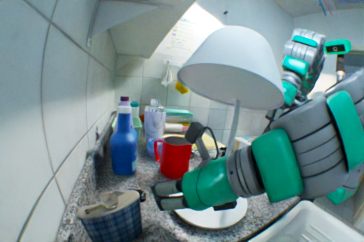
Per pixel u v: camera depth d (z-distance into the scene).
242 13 1.106
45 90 0.117
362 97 0.056
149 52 0.751
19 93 0.070
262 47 0.166
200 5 0.953
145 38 0.516
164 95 1.060
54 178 0.132
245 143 1.253
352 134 0.060
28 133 0.087
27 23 0.053
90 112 0.340
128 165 0.359
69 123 0.200
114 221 0.140
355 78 0.060
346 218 0.670
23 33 0.054
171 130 0.814
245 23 1.148
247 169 0.121
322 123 0.077
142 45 0.616
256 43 0.165
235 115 0.304
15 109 0.066
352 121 0.060
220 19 1.050
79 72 0.227
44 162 0.114
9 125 0.058
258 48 0.161
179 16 0.322
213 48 0.172
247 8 1.109
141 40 0.541
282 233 0.246
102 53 0.398
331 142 0.071
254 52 0.156
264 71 0.147
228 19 1.075
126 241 0.161
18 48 0.054
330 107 0.073
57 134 0.155
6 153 0.052
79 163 0.242
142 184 0.340
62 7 0.099
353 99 0.064
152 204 0.275
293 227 0.243
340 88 0.075
